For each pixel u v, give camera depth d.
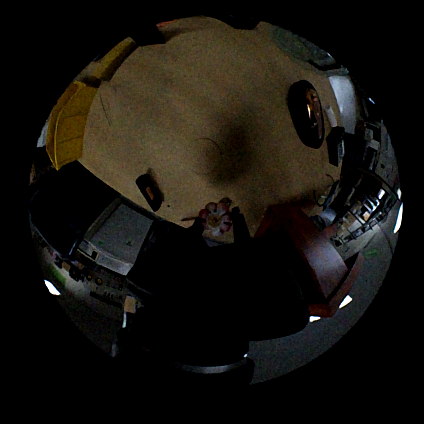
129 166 0.150
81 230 0.218
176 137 0.136
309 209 0.272
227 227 0.115
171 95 0.083
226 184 0.213
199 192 0.220
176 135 0.133
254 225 0.344
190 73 0.059
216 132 0.138
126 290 1.306
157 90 0.070
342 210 0.830
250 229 0.361
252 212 0.289
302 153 0.162
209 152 0.162
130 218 1.045
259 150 0.164
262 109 0.108
